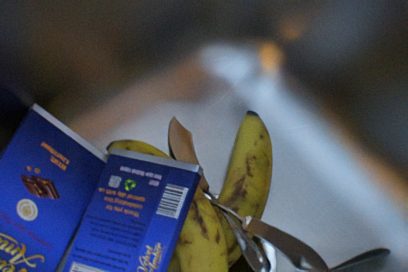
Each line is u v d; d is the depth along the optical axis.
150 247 0.706
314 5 0.789
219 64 0.865
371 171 0.816
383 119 0.789
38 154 0.754
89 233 0.732
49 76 0.761
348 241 0.798
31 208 0.736
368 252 0.787
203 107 0.851
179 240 0.715
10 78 0.728
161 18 0.812
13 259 0.715
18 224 0.726
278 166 0.828
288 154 0.835
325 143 0.835
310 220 0.805
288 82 0.853
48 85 0.769
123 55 0.813
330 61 0.808
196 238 0.709
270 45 0.853
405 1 0.704
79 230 0.736
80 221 0.778
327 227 0.803
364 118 0.808
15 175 0.737
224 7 0.835
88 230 0.733
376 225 0.806
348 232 0.802
